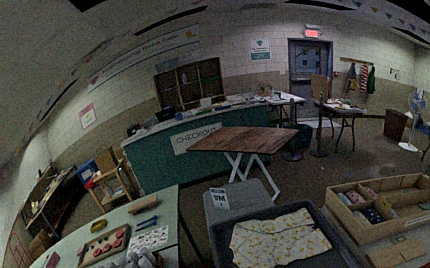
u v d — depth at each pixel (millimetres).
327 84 2305
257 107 2055
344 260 744
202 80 2557
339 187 971
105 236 990
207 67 2591
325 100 2308
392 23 1318
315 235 796
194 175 2459
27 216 1504
